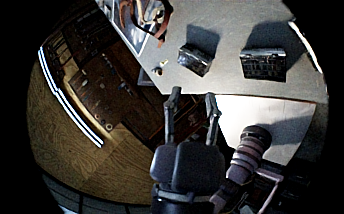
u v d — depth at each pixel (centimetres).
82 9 55.0
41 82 53.0
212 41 20.2
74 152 106.2
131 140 167.9
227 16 12.7
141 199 187.8
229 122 59.6
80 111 113.3
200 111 212.0
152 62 48.1
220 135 200.0
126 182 165.7
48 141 69.7
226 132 70.4
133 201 175.6
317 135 36.1
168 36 28.0
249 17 9.8
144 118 177.3
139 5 16.7
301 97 10.3
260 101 33.0
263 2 5.2
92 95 120.7
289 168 90.7
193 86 40.0
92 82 117.6
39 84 50.0
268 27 8.6
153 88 179.3
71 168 98.1
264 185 97.2
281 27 6.4
